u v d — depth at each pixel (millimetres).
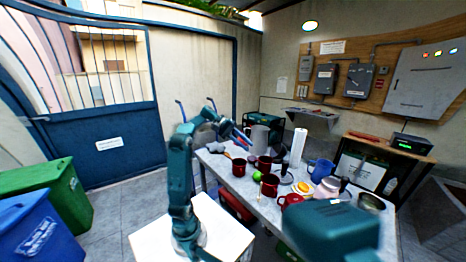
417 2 989
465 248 766
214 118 534
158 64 1613
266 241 924
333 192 479
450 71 889
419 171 1198
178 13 1532
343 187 537
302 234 112
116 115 1457
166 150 1981
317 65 1851
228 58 2212
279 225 457
